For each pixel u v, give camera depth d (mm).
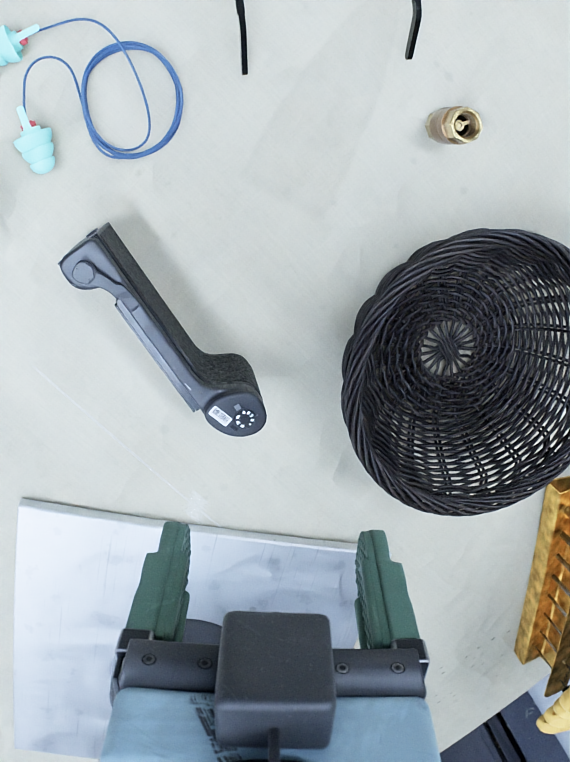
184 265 498
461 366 573
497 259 507
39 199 458
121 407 536
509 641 738
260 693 148
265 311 524
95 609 595
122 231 479
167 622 210
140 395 534
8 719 663
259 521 603
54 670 620
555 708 555
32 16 403
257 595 618
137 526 565
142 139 454
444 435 582
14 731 651
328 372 554
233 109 456
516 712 1850
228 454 570
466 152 496
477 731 1711
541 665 773
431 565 662
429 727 161
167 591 224
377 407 548
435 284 538
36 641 601
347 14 439
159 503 578
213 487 580
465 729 801
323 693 148
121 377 525
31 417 525
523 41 465
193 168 469
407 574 661
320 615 175
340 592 634
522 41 464
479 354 566
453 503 512
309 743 151
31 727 651
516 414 567
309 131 472
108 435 544
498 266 513
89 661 621
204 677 176
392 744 156
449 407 579
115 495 567
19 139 413
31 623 591
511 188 514
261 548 596
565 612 644
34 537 553
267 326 529
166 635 205
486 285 540
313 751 153
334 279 522
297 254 509
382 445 533
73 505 564
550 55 472
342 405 473
